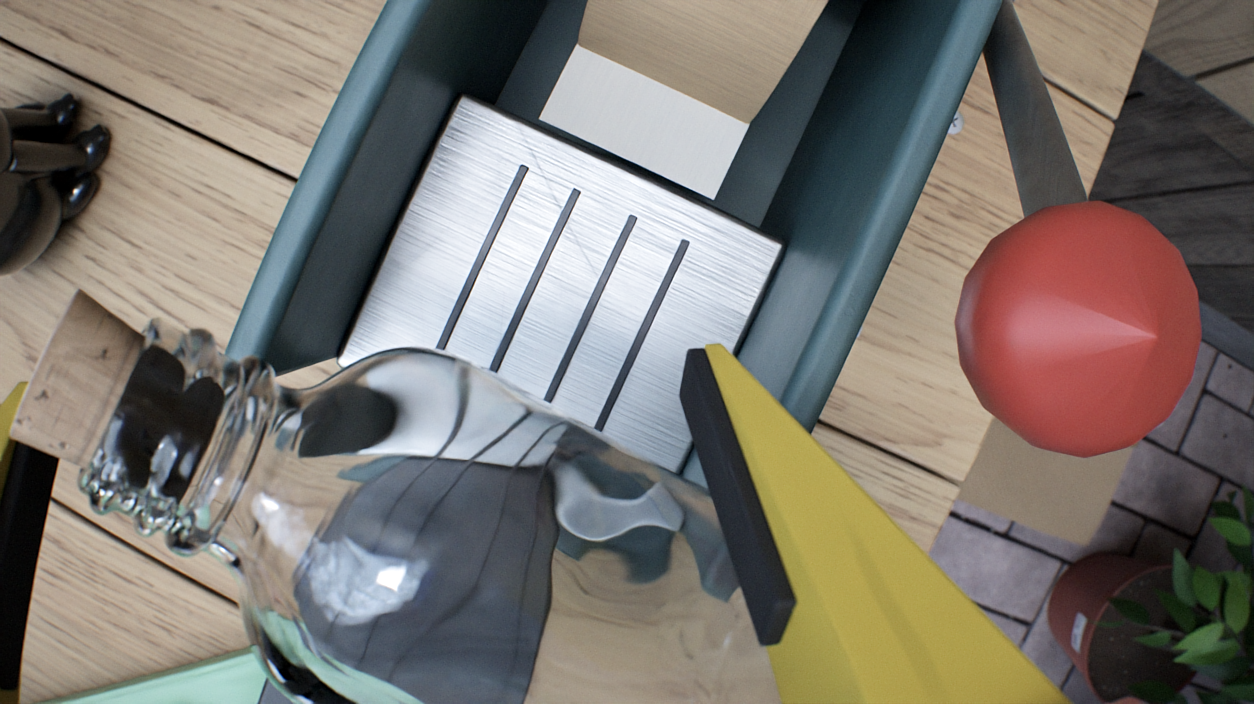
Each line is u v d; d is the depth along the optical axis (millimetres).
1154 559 1319
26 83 285
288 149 299
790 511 83
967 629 73
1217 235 868
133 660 298
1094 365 99
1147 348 95
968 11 169
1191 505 1322
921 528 329
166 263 295
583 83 210
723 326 225
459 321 218
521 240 218
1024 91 156
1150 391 100
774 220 263
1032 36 326
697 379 99
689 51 194
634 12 189
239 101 296
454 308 216
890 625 73
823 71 287
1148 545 1316
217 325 298
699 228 223
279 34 296
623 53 203
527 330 220
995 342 104
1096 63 329
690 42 191
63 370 68
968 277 114
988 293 106
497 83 261
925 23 190
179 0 291
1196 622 873
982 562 1284
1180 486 1318
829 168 221
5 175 240
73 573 294
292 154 299
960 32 169
